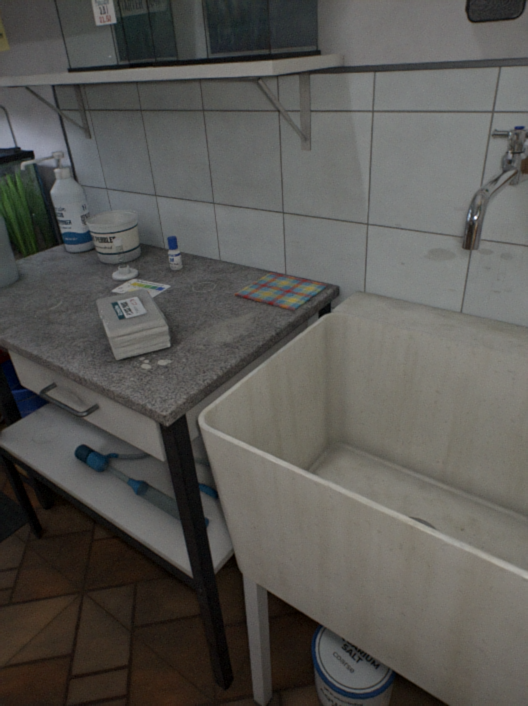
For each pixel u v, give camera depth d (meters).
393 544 0.574
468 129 0.800
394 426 1.001
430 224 0.907
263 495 0.693
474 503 0.944
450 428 0.926
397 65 0.816
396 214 0.936
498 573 0.497
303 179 1.020
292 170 1.025
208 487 1.176
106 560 1.537
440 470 0.977
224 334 0.927
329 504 0.610
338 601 0.720
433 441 0.960
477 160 0.813
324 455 1.079
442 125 0.820
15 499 1.779
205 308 1.027
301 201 1.046
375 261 1.007
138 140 1.247
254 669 1.085
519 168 0.722
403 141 0.869
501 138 0.779
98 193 1.438
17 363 1.032
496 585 0.507
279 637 1.302
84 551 1.571
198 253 1.304
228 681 1.197
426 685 0.693
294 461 0.985
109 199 1.421
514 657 0.548
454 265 0.915
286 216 1.086
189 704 1.181
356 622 0.720
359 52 0.852
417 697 1.162
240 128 1.054
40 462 1.314
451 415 0.913
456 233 0.886
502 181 0.675
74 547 1.586
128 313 0.893
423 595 0.590
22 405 1.712
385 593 0.636
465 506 0.939
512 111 0.754
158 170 1.253
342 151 0.943
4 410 1.500
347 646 1.107
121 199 1.390
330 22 0.857
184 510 0.885
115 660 1.279
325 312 1.093
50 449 1.355
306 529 0.671
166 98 1.134
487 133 0.787
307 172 1.007
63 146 1.447
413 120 0.843
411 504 0.951
